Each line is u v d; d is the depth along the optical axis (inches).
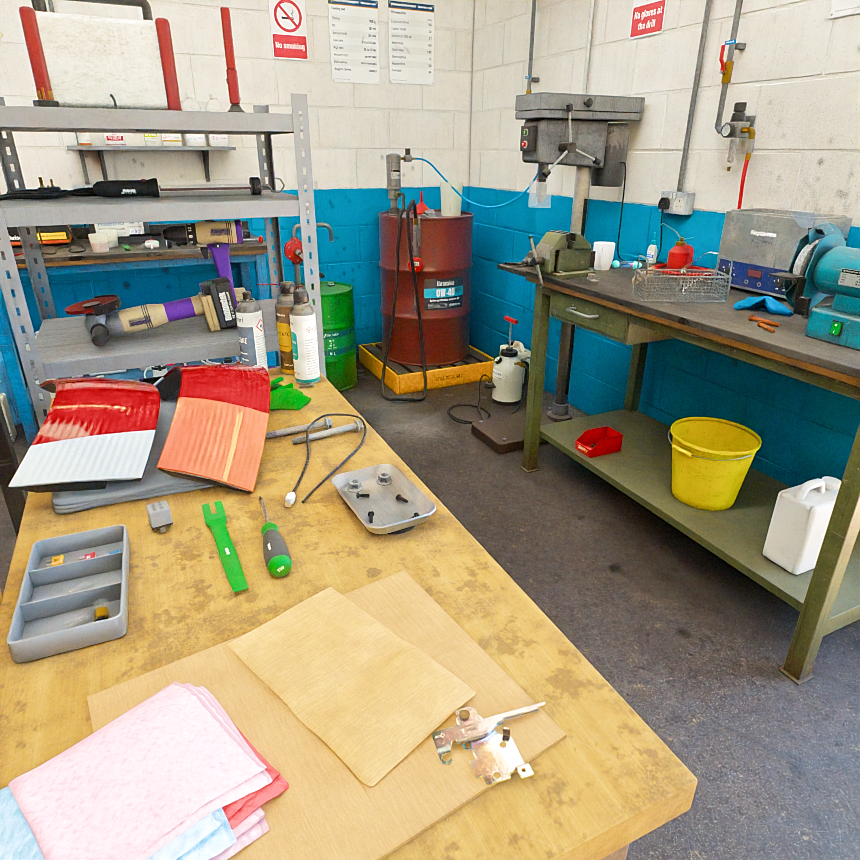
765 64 86.00
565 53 122.41
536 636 27.04
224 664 25.27
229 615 28.16
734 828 52.58
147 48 56.33
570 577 83.43
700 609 77.72
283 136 140.82
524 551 88.79
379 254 160.90
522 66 135.33
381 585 29.90
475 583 30.33
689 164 100.18
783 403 92.22
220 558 31.77
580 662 25.67
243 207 54.63
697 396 106.67
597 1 112.30
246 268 144.14
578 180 108.55
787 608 77.97
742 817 53.46
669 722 62.32
